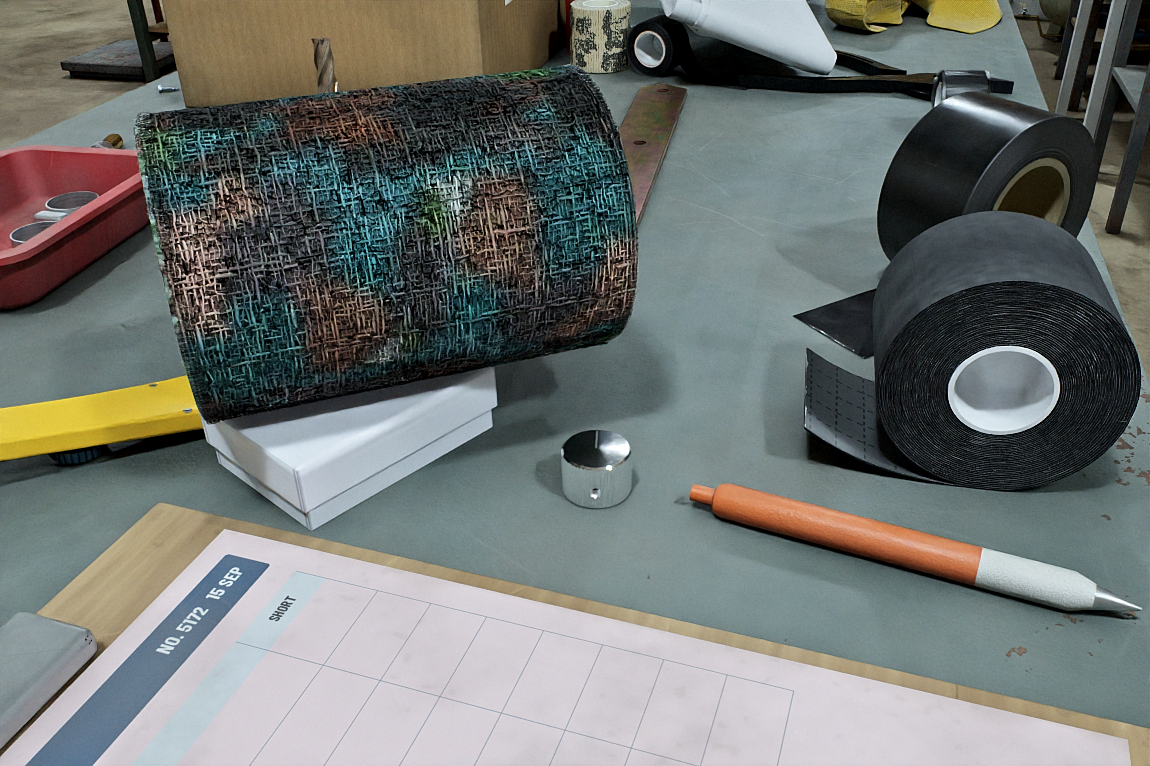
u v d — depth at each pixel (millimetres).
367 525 359
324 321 323
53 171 605
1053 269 335
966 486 370
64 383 445
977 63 848
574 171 340
